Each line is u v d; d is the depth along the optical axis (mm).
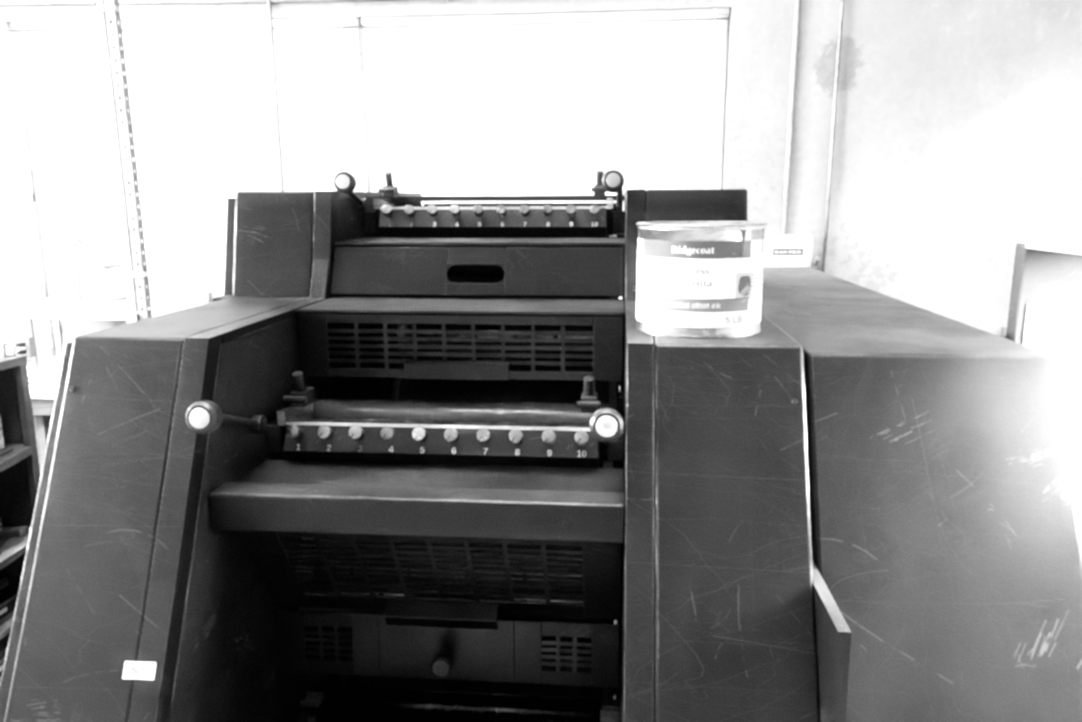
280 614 1235
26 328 4704
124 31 4373
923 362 978
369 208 1672
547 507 988
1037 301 1152
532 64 4171
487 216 1595
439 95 4248
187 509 979
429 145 4298
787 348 958
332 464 1170
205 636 1029
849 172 4106
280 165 4332
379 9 4163
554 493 1019
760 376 953
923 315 1295
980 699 887
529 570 1120
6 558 2624
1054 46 3917
